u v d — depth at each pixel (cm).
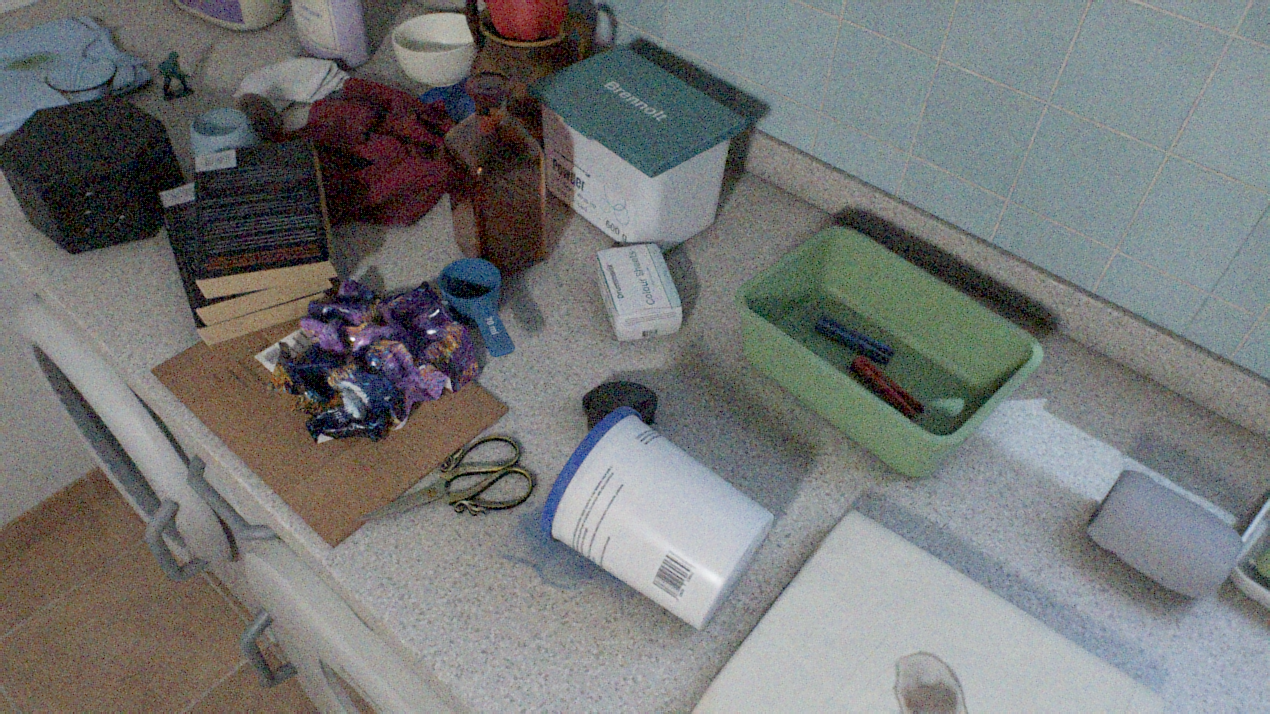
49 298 87.2
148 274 88.0
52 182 84.0
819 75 90.7
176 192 89.3
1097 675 60.8
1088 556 70.4
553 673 62.6
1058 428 79.0
